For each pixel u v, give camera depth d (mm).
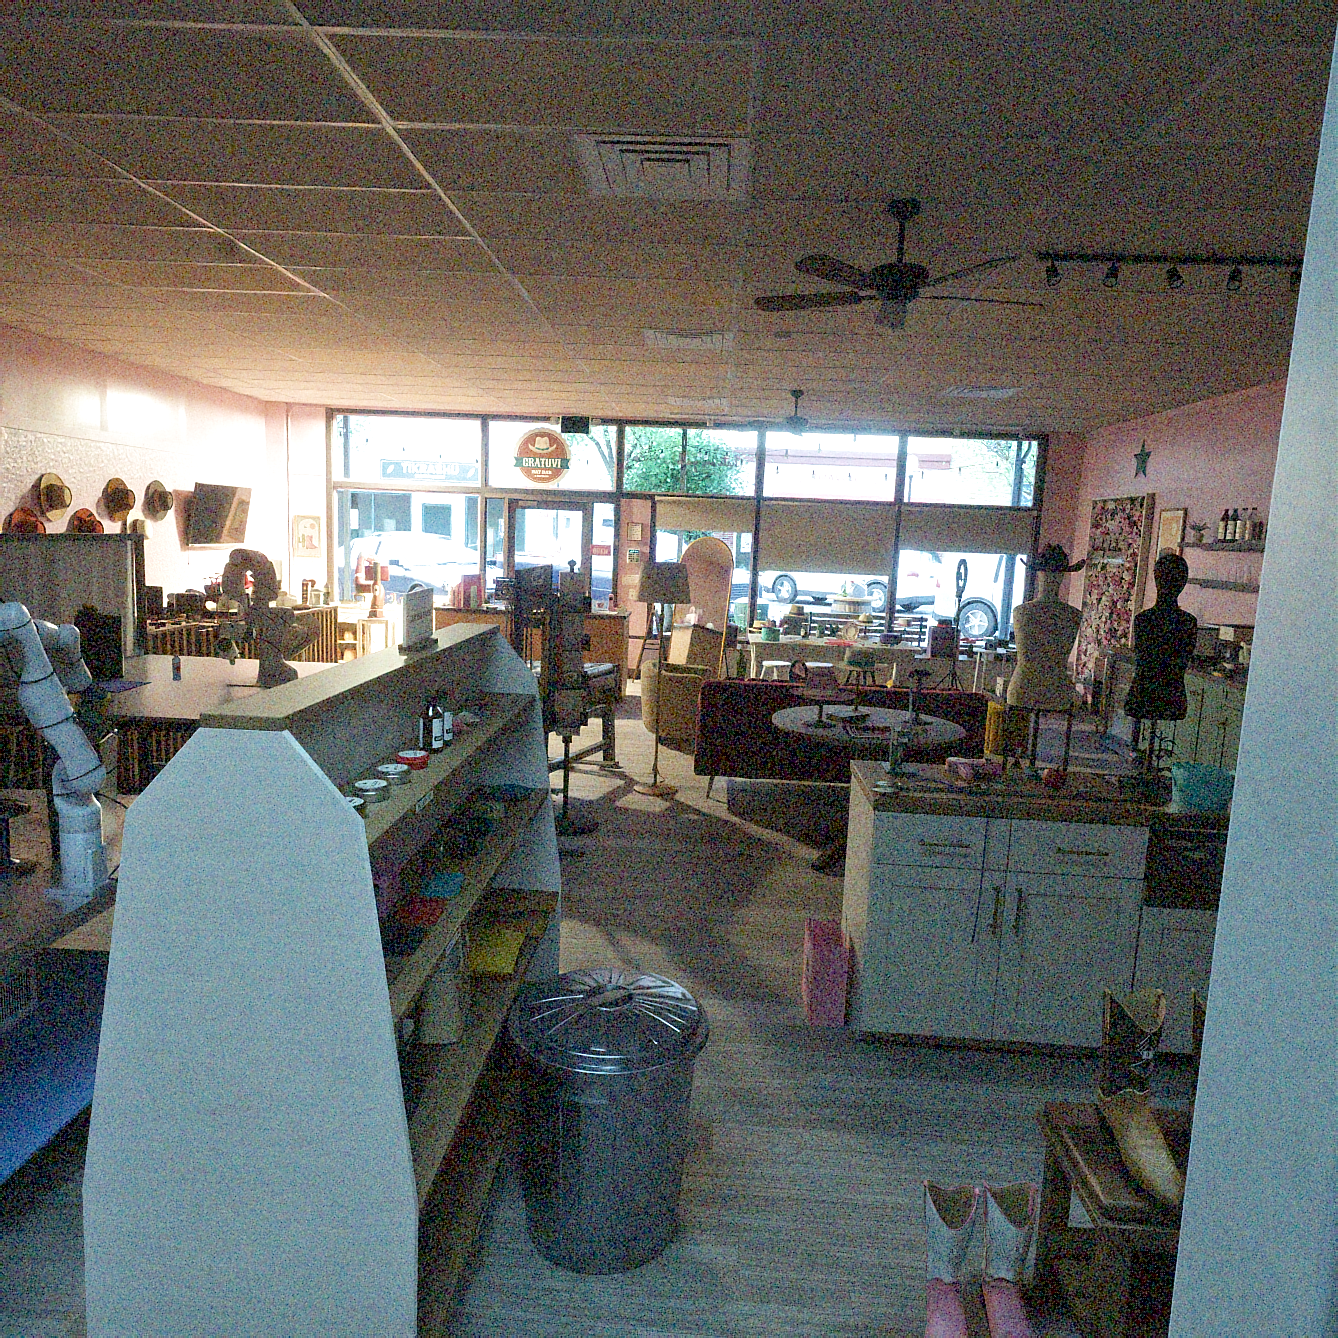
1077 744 8590
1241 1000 399
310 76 2863
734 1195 2555
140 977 1648
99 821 2435
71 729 2334
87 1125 2741
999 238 4086
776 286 5012
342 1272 1707
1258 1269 381
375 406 11127
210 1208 1702
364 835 1606
